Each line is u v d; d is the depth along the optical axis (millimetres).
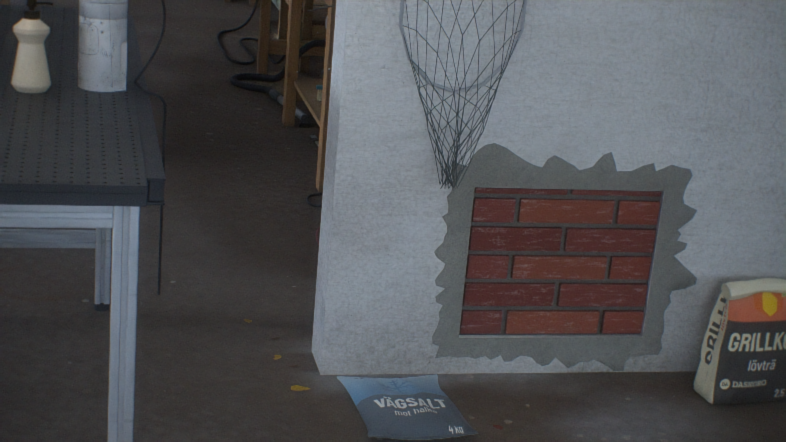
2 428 3056
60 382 3302
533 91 3346
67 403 3199
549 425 3301
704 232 3564
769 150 3528
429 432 3162
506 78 3322
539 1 3278
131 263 2163
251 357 3535
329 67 4831
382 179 3338
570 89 3364
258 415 3223
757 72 3452
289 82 5790
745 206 3565
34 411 3147
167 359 3480
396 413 3200
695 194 3524
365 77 3249
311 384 3410
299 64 6924
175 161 5198
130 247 2154
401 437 3136
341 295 3412
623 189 3478
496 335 3550
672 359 3665
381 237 3385
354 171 3317
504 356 3558
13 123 2402
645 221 3524
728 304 3421
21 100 2562
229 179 5032
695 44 3394
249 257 4252
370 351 3477
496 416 3324
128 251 2162
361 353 3473
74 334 3581
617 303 3582
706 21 3381
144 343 3563
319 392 3370
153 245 4284
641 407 3443
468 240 3435
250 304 3882
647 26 3354
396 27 3227
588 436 3262
